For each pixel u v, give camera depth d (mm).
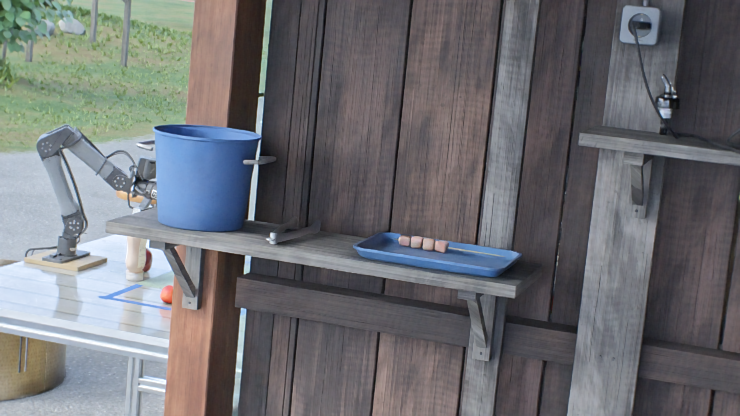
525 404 2731
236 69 2765
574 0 2610
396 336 2795
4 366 5659
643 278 2554
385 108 2745
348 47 2753
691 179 2585
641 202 2507
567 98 2636
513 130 2594
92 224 9432
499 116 2599
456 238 2734
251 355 2894
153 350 3872
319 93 2784
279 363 2877
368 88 2751
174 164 2585
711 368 2556
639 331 2568
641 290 2558
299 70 2789
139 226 2600
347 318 2758
